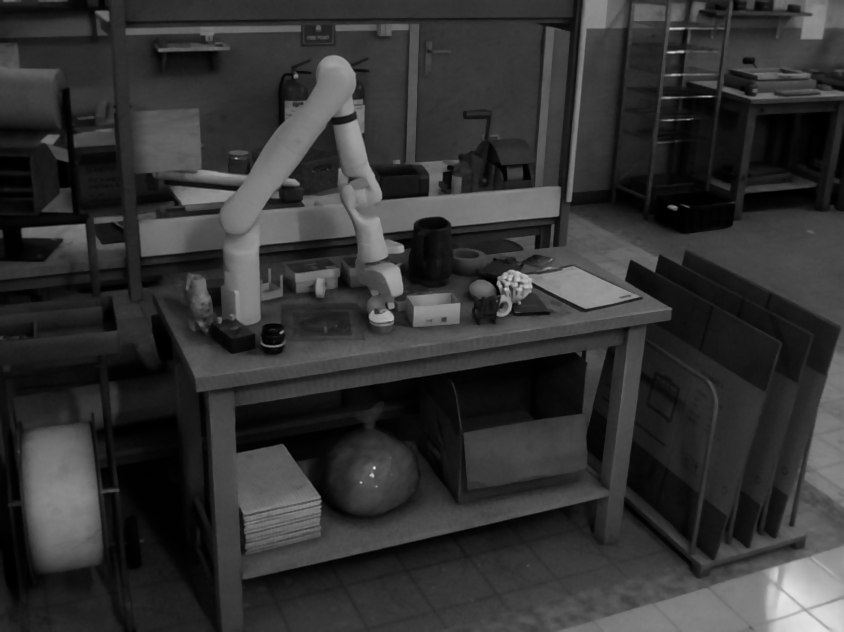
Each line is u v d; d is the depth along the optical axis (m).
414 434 3.746
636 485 3.326
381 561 3.012
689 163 6.914
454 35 5.962
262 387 2.464
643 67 6.441
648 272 3.308
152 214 3.201
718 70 6.843
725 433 2.959
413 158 6.114
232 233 2.501
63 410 3.021
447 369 2.672
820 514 3.329
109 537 3.066
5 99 2.542
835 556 3.107
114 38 2.569
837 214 6.797
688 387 3.113
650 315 2.805
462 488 2.940
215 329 2.494
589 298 2.865
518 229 3.361
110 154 3.134
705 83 6.708
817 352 2.965
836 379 4.327
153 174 2.981
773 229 6.401
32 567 2.475
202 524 2.845
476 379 3.228
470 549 3.085
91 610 2.746
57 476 2.455
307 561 2.677
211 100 5.505
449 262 2.897
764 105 6.336
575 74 3.166
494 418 3.230
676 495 3.145
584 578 2.969
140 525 3.132
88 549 2.496
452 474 2.977
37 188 2.706
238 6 2.688
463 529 2.862
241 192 2.465
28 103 2.548
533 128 6.404
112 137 3.483
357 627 2.730
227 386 2.344
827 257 5.909
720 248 5.988
